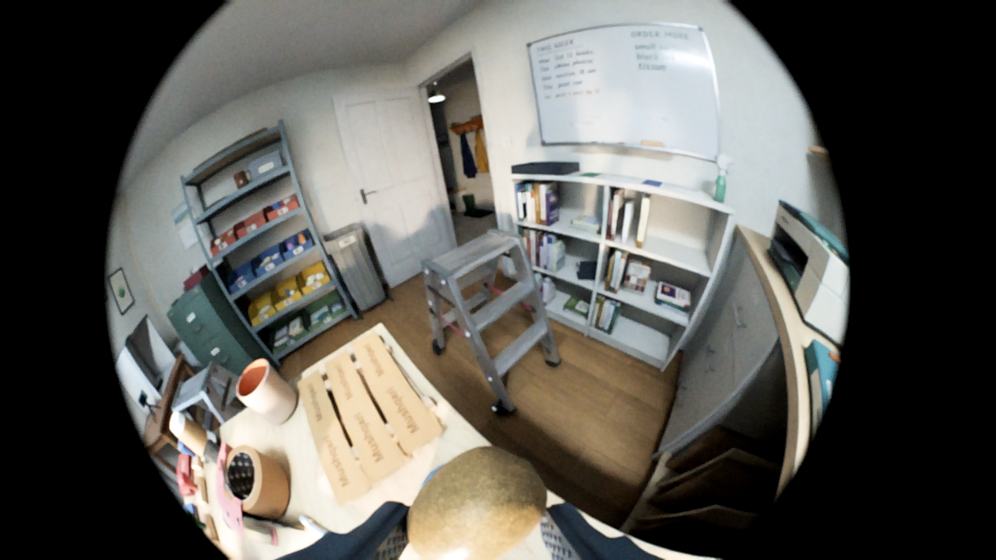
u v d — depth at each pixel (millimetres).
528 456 793
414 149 1929
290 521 82
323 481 147
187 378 628
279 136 1095
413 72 1575
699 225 706
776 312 178
